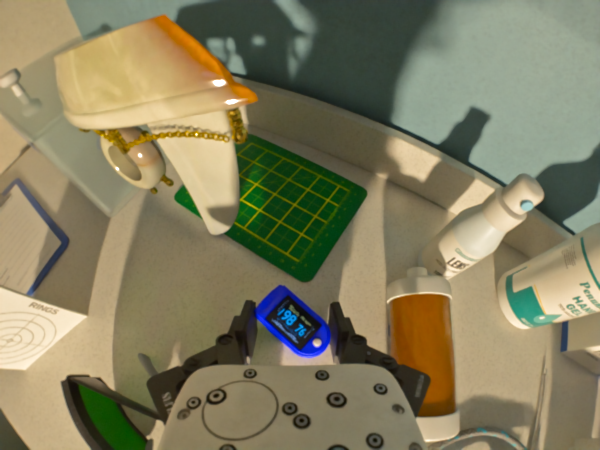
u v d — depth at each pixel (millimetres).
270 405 76
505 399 182
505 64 139
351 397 85
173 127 99
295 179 249
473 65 153
